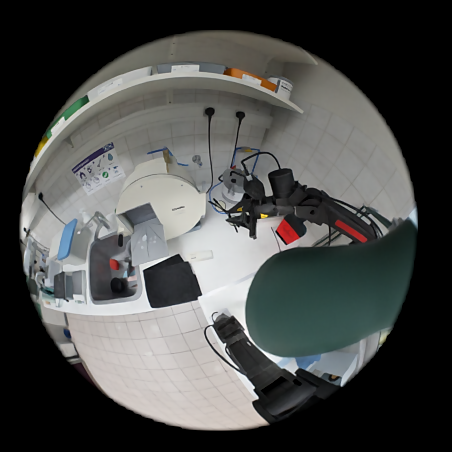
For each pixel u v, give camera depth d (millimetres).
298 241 567
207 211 610
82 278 273
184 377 516
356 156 130
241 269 470
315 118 197
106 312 261
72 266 290
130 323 798
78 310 176
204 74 92
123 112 167
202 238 527
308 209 195
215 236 539
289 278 75
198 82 138
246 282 443
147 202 266
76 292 210
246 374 75
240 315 369
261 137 527
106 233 465
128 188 208
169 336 835
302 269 70
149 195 252
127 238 542
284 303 64
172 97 214
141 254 298
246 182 233
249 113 342
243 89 181
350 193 218
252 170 739
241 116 336
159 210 311
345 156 177
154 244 321
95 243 420
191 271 421
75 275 253
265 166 633
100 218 381
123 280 522
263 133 502
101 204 441
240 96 279
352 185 199
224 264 475
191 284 389
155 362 576
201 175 652
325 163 280
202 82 140
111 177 371
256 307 85
